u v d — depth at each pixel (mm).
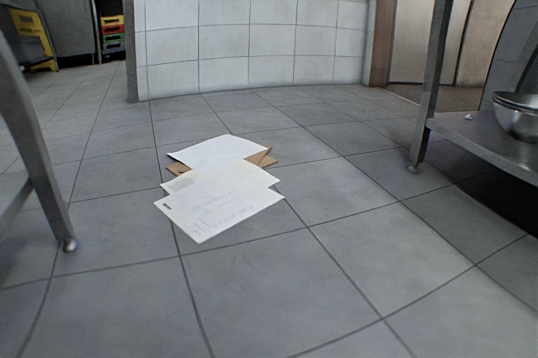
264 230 731
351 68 2102
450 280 580
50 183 526
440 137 1334
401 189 912
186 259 632
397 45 2167
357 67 2117
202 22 1584
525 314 498
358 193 885
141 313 494
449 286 566
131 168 965
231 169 949
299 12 1767
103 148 1097
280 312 527
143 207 783
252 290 571
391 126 1406
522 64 1032
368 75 2094
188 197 832
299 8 1754
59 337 428
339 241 703
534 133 723
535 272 591
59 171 927
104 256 609
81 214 731
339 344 464
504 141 782
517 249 658
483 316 493
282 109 1532
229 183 893
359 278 602
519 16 1086
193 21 1561
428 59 840
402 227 749
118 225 709
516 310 504
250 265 630
